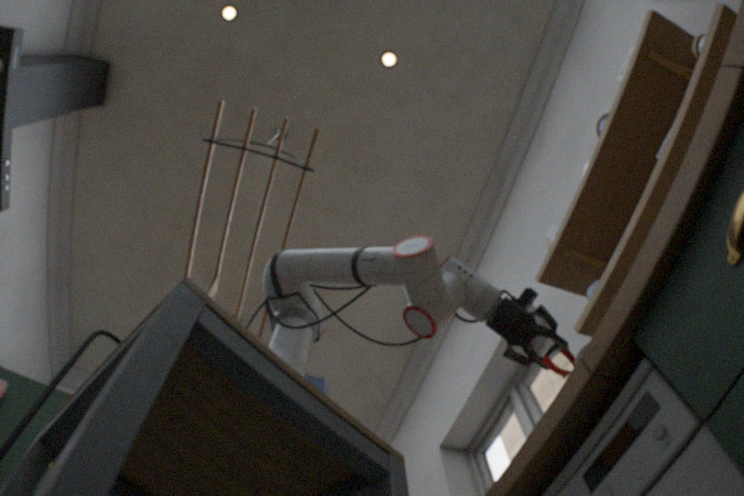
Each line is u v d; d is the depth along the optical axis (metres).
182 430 0.533
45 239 2.351
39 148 2.038
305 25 2.069
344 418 0.525
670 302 0.436
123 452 0.264
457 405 2.207
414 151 2.331
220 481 0.574
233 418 0.524
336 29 2.080
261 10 2.032
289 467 0.560
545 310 0.859
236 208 2.437
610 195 1.270
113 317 2.708
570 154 1.800
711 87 0.852
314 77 2.172
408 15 2.056
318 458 0.553
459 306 0.898
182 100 2.196
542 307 0.859
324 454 0.550
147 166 2.328
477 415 2.171
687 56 1.095
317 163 2.349
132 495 0.568
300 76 2.169
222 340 0.442
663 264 0.450
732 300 0.353
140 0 1.979
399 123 2.272
